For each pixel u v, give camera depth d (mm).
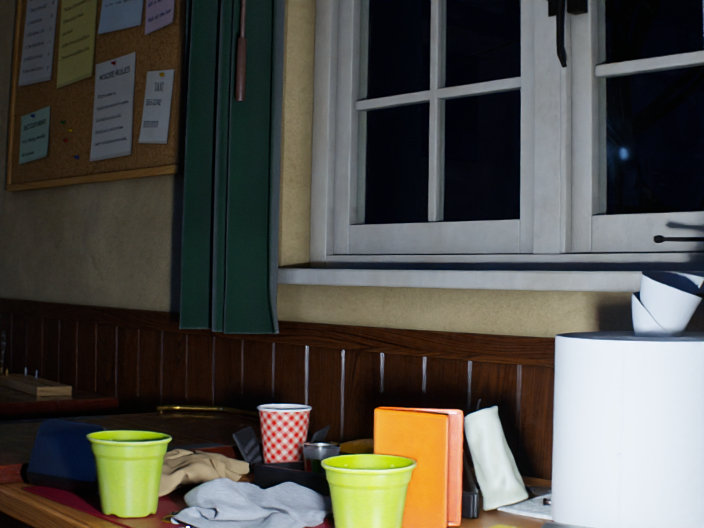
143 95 2529
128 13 2604
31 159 2946
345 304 1990
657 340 1088
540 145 1776
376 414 1144
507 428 1698
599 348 1091
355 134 2156
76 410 2253
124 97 2589
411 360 1861
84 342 2700
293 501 1186
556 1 1712
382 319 1918
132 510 1122
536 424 1658
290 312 2104
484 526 1144
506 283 1667
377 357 1922
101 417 1749
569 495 1112
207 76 2180
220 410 1870
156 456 1136
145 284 2497
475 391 1752
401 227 2027
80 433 1257
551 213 1751
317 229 2169
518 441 1685
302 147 2183
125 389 2543
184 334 2369
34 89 2975
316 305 2049
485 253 1874
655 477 1052
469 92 1937
